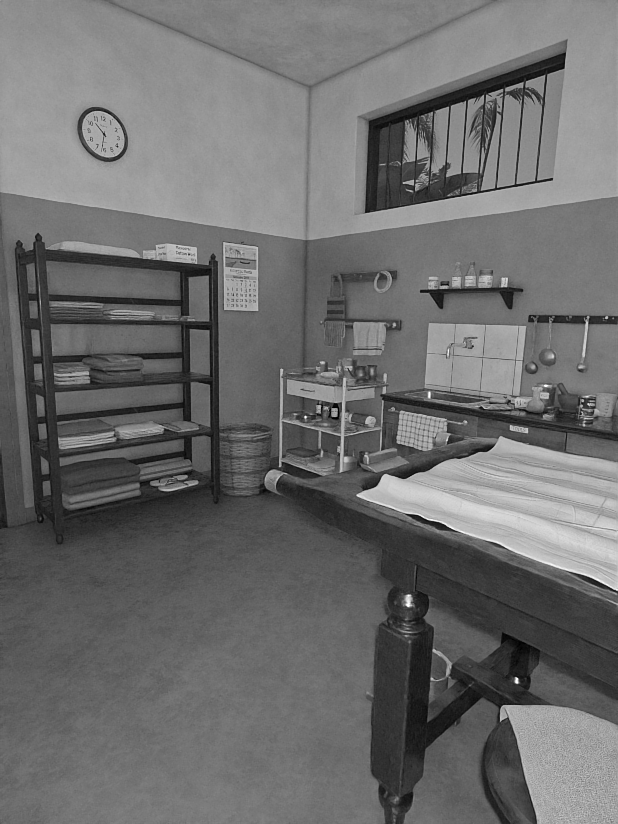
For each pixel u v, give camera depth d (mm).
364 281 3631
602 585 754
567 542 890
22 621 2022
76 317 2661
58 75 2730
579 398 2342
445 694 1334
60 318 2611
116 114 2953
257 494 3522
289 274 3970
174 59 3128
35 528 2889
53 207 2808
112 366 2783
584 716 946
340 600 2227
